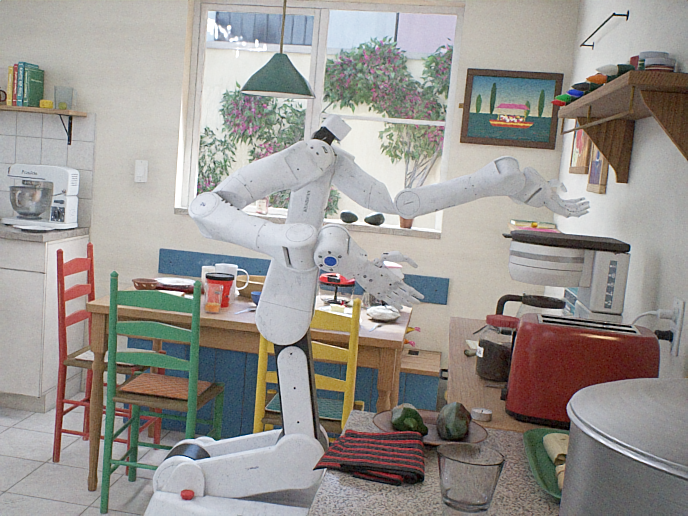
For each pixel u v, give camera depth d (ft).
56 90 15.242
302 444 8.194
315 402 8.432
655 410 2.000
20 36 15.269
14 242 13.898
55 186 14.540
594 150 9.984
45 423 13.904
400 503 3.943
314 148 7.384
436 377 13.008
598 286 6.600
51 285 14.127
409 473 4.192
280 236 6.732
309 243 6.620
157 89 14.853
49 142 15.368
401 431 4.830
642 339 5.255
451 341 7.862
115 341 10.411
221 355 13.687
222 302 11.385
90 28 14.981
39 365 14.053
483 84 13.676
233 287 11.768
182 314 10.737
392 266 12.060
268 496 9.020
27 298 13.962
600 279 6.591
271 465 8.261
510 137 13.681
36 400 14.392
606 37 10.350
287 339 8.093
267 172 7.287
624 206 8.214
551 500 4.123
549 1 13.373
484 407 5.767
